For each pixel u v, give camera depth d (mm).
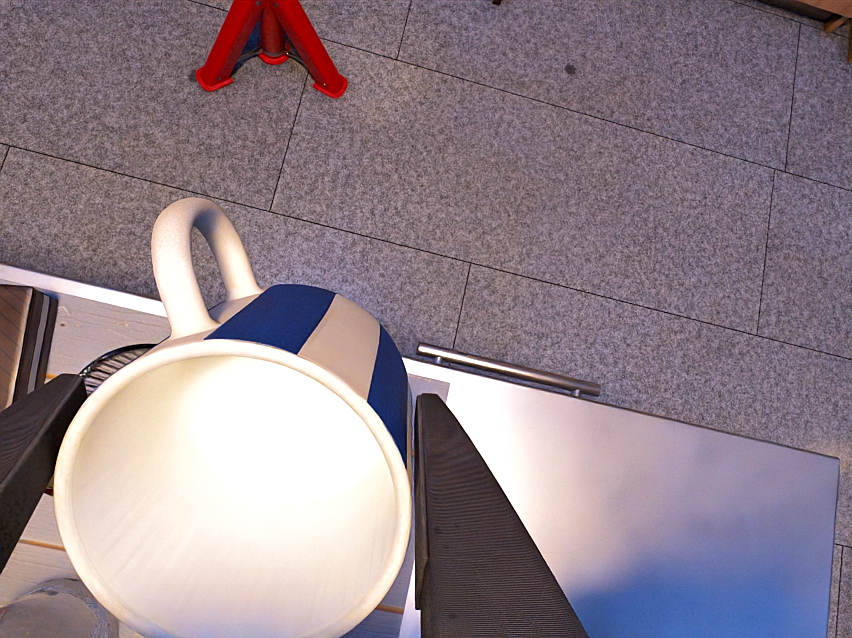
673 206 1538
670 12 1633
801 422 1494
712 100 1608
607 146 1538
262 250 1364
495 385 490
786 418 1490
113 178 1341
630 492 493
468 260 1433
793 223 1583
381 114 1461
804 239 1580
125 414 183
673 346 1476
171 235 163
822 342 1539
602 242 1493
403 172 1445
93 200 1327
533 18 1567
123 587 171
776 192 1591
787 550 505
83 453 163
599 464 493
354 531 206
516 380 1403
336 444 246
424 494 148
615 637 472
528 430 489
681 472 502
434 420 170
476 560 133
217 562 200
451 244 1433
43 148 1329
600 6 1603
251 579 197
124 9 1408
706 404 1464
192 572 192
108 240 1318
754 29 1666
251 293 207
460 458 159
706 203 1554
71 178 1327
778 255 1561
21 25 1366
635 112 1567
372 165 1436
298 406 242
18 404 161
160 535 194
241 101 1414
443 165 1463
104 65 1379
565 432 493
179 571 189
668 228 1526
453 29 1527
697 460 506
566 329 1442
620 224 1508
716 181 1569
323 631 170
